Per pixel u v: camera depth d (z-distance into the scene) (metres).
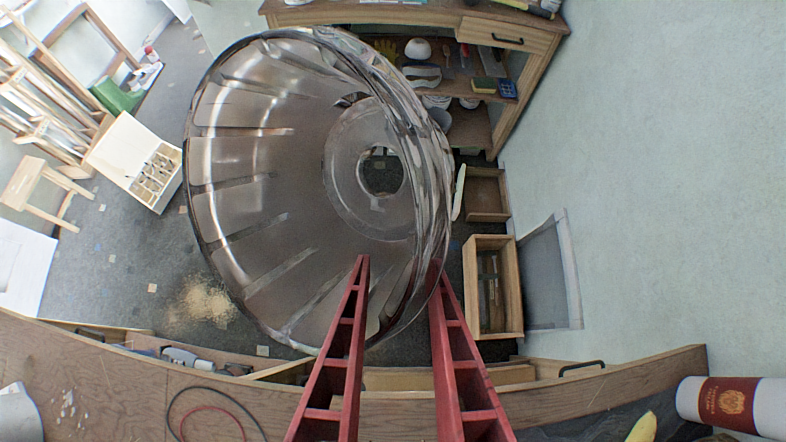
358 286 0.090
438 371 0.073
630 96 0.554
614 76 0.601
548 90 0.958
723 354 0.298
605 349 0.622
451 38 1.233
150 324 1.081
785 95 0.205
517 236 1.266
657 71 0.456
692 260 0.396
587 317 0.723
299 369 0.852
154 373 0.289
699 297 0.370
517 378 0.860
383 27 1.200
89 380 0.266
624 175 0.602
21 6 0.675
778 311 0.220
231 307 1.160
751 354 0.248
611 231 0.653
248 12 1.053
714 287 0.340
